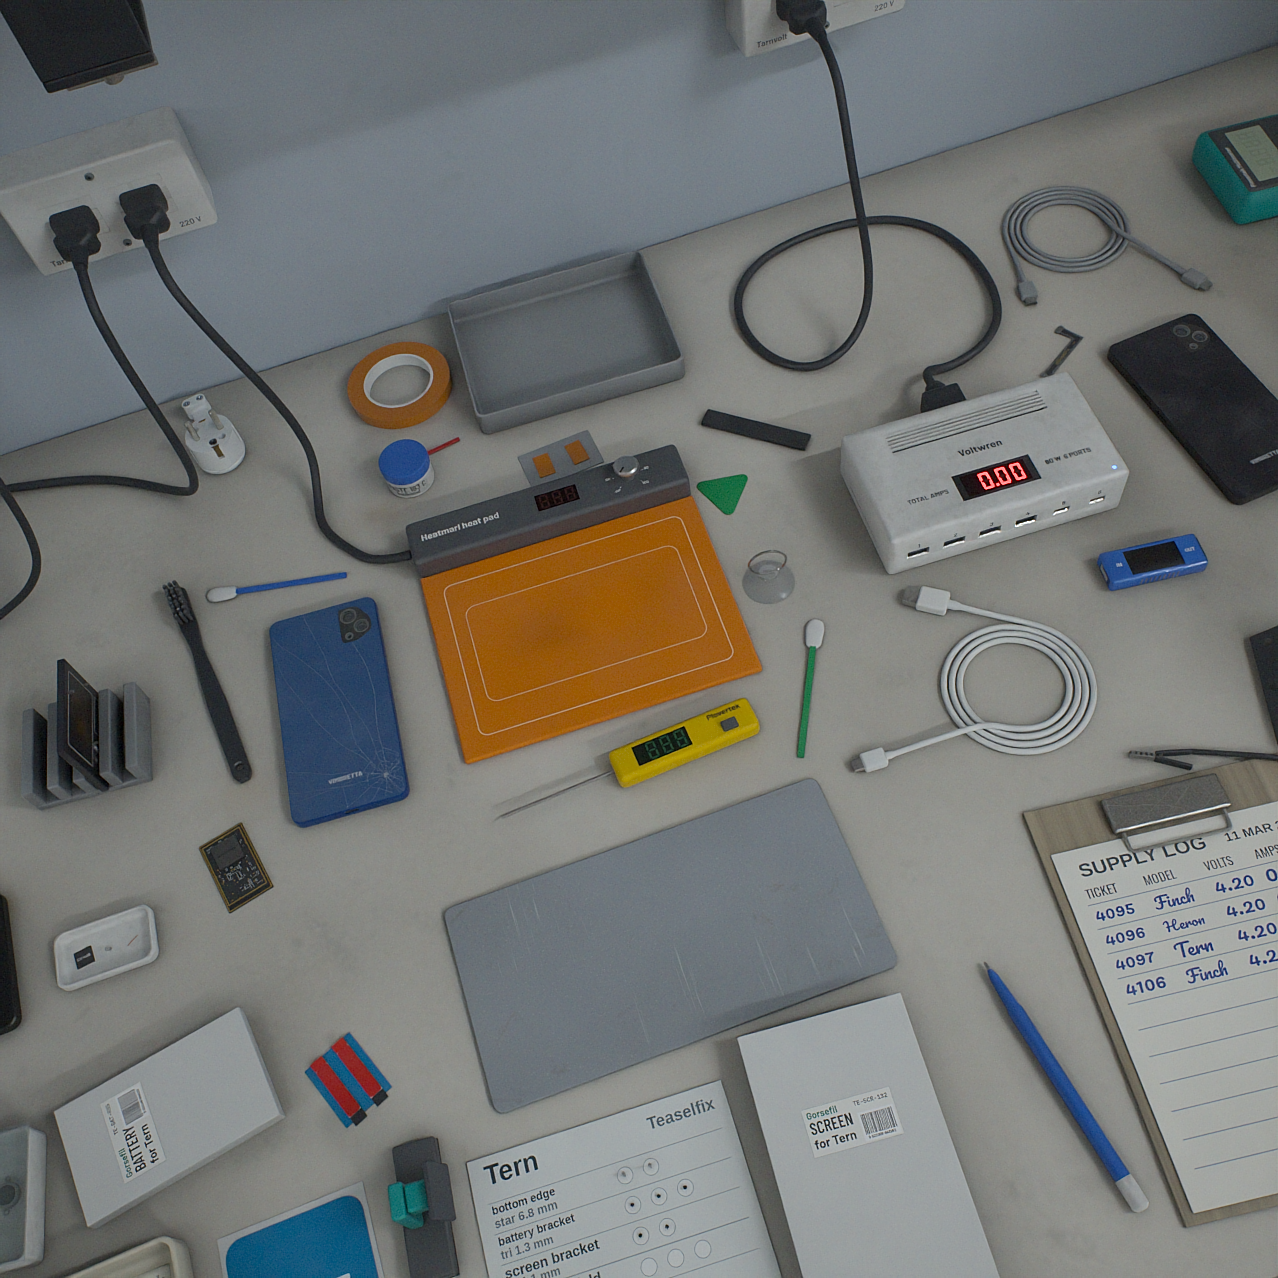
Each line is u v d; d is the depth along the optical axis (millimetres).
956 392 904
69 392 994
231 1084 724
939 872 759
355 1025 750
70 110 819
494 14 859
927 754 799
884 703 820
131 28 570
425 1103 723
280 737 855
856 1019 704
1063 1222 658
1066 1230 656
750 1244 667
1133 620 831
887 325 985
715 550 895
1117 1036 698
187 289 954
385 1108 724
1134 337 941
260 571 928
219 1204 707
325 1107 727
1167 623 828
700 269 1038
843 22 908
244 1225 700
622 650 855
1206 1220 648
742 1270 661
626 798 805
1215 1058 686
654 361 989
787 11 868
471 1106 719
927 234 1030
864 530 890
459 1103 721
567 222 1016
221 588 920
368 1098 727
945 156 1075
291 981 768
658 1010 732
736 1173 685
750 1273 660
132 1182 703
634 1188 687
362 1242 688
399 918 781
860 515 897
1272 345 935
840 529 893
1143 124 1069
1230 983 705
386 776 822
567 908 769
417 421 983
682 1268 665
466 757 827
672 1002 734
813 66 973
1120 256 996
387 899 788
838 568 876
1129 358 932
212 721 867
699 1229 673
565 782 816
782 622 859
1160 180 1033
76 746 810
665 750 804
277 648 882
